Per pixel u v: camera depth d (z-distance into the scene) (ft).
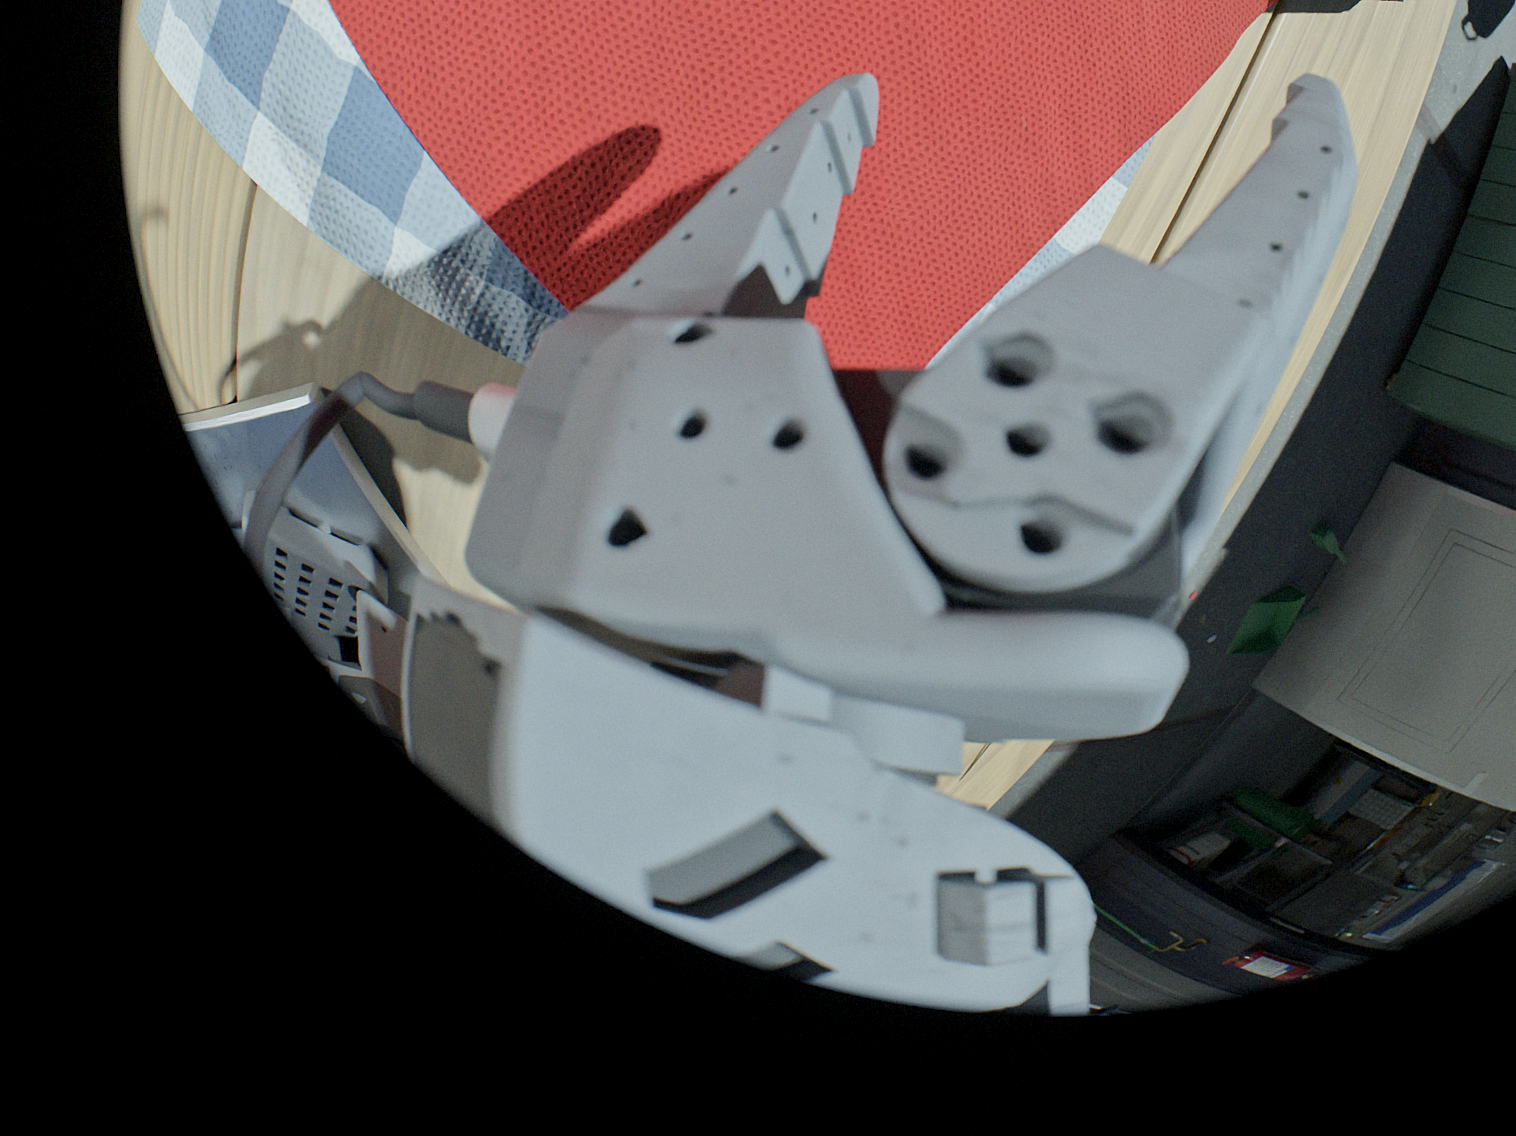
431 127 0.396
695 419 0.168
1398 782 9.660
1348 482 6.584
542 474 0.168
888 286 0.630
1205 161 0.853
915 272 0.643
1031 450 0.170
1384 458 7.003
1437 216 6.626
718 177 0.536
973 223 0.671
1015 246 0.700
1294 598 6.129
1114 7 0.730
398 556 0.326
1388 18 1.035
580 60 0.464
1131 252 0.795
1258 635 6.285
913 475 0.165
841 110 0.375
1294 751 8.769
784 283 0.305
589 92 0.471
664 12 0.498
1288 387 1.017
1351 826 9.316
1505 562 5.441
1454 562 5.857
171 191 0.209
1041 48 0.689
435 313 0.403
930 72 0.630
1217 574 5.505
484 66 0.419
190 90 0.232
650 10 0.491
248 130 0.285
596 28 0.469
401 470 0.370
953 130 0.649
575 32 0.460
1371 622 6.105
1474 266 6.334
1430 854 7.156
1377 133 1.053
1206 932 3.849
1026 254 0.708
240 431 0.222
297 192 0.321
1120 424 0.169
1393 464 7.020
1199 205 0.845
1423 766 4.445
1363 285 5.934
